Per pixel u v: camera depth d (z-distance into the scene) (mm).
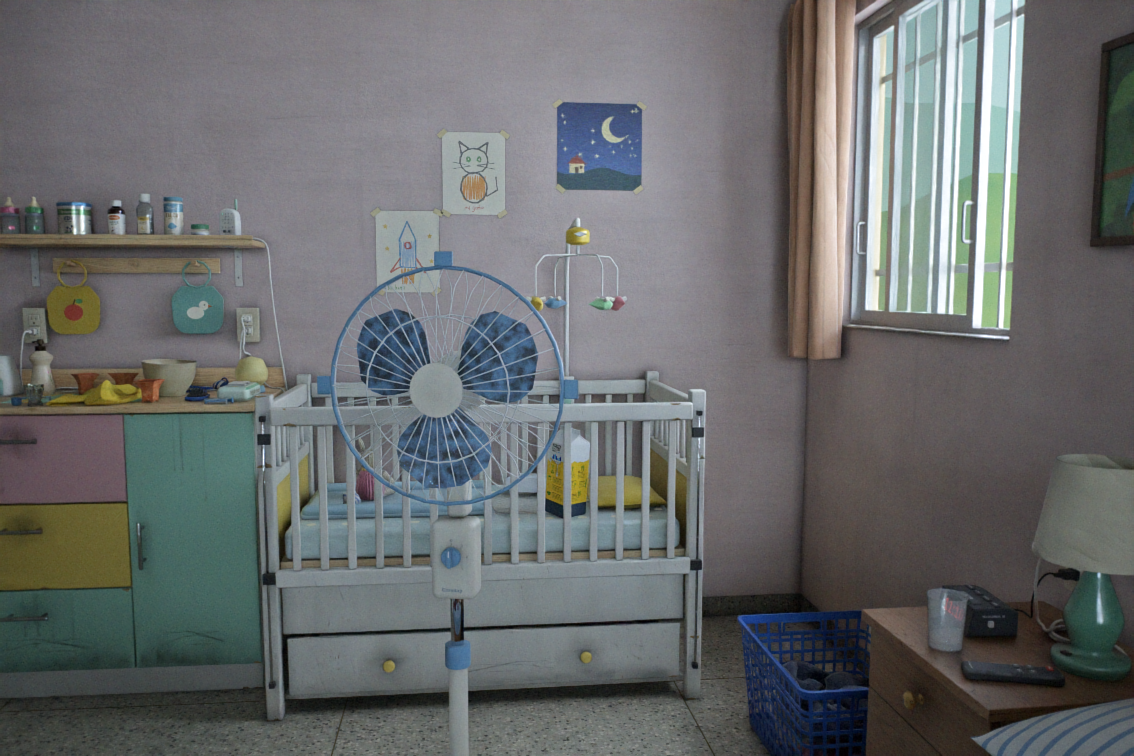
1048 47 1944
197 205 3038
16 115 2940
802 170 2940
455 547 1579
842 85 2890
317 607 2588
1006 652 1662
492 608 2651
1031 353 2021
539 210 3178
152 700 2681
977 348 2235
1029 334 2027
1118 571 1477
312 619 2590
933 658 1636
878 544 2785
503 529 2630
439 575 1589
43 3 2915
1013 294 2085
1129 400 1720
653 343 3276
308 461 3120
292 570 2502
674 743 2439
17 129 2945
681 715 2602
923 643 1707
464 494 1600
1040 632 1760
